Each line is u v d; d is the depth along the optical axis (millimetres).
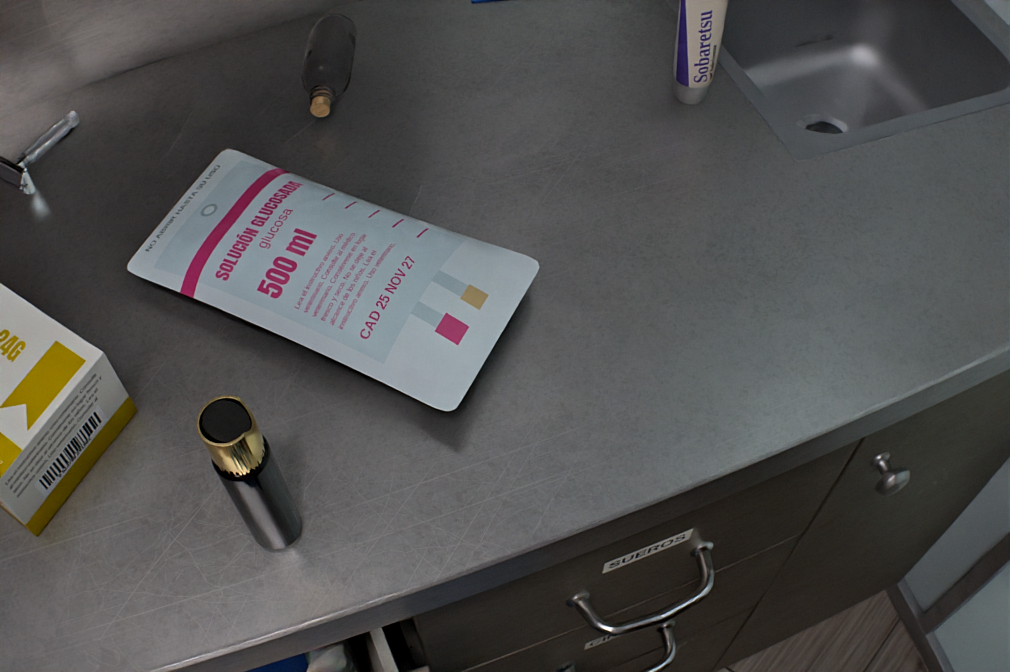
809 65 1017
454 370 614
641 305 674
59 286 687
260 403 632
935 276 688
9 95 781
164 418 626
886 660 1435
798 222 715
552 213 719
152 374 645
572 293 679
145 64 822
